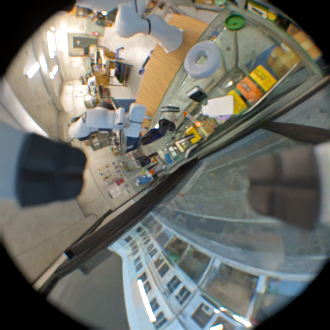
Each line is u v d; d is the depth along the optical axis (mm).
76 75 2197
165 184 908
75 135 318
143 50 994
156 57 368
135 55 1176
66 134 1631
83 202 1539
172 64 349
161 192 821
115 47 1330
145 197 730
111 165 2451
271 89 68
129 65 1359
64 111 1808
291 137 166
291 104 260
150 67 446
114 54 1483
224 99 177
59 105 1501
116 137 2109
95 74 1194
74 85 2270
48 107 966
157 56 360
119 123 279
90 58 1454
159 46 301
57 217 597
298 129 130
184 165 1206
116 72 1703
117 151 2388
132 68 1478
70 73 1802
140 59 1182
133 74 1576
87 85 2831
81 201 1515
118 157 2697
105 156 2434
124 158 2814
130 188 2514
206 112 256
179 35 189
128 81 1853
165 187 892
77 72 2094
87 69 2322
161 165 742
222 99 182
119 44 1168
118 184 2348
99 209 1726
